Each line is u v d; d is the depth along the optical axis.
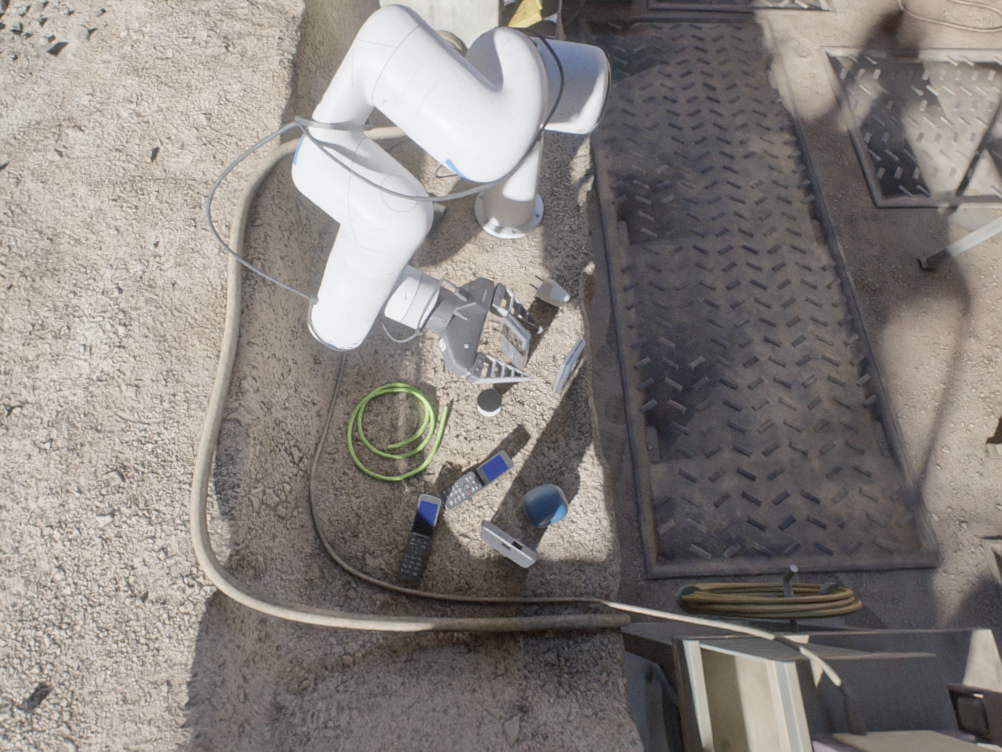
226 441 0.675
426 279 0.723
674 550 1.610
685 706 0.706
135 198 0.784
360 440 0.827
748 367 1.848
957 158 2.250
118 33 0.921
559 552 0.777
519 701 0.679
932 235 2.098
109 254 0.754
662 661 0.821
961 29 2.569
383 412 0.846
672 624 1.352
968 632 0.757
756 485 1.694
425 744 0.624
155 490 0.646
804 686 0.483
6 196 0.772
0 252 0.739
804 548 1.627
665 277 1.973
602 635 0.735
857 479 1.714
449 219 0.991
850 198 2.153
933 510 1.690
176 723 0.558
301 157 0.503
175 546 0.625
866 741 0.422
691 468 1.707
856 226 2.101
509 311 0.798
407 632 0.728
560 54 0.609
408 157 1.042
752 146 2.231
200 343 0.714
